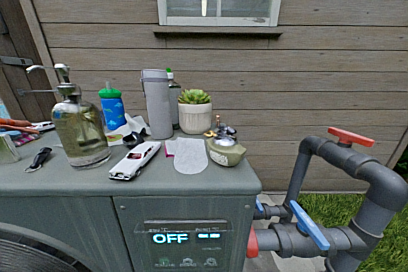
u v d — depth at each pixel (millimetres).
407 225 834
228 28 668
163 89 372
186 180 241
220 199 247
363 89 812
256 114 860
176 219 263
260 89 804
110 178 229
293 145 940
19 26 745
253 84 794
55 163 291
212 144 274
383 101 840
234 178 247
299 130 902
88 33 696
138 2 655
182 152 331
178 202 248
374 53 745
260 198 1023
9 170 267
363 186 1078
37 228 267
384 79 793
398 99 836
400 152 958
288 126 892
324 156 453
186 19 660
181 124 457
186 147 358
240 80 785
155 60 743
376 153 971
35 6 655
